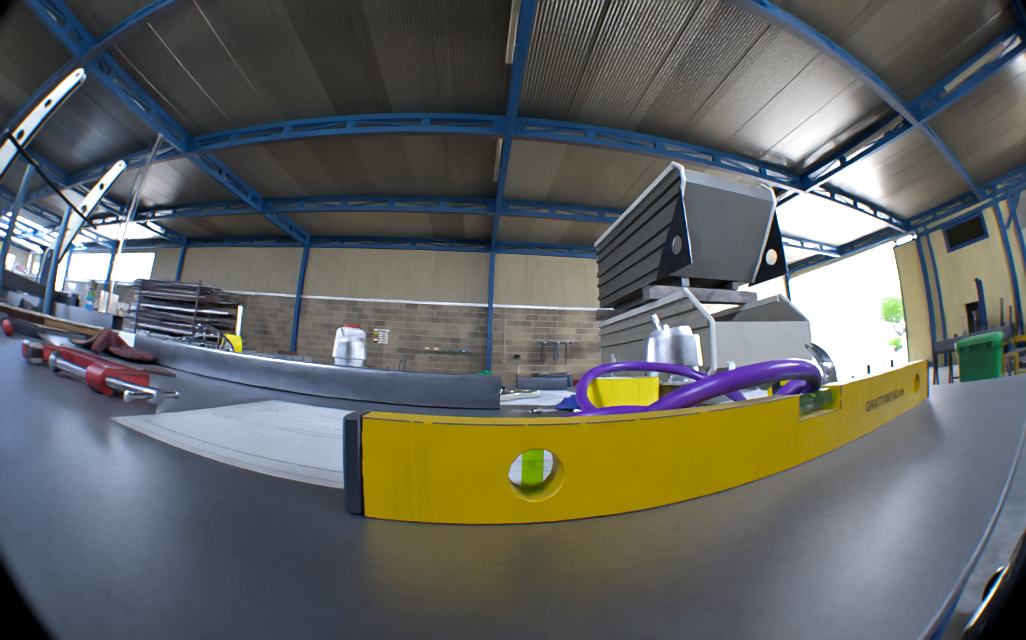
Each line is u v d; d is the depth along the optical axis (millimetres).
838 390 182
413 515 132
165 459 117
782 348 2017
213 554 64
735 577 73
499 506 138
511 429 147
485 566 99
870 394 184
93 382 162
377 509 130
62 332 450
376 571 87
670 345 485
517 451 146
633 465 150
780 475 154
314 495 140
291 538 94
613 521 136
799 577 60
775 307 2470
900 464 102
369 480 133
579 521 139
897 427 162
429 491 136
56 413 83
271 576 66
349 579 78
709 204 2502
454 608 72
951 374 2690
